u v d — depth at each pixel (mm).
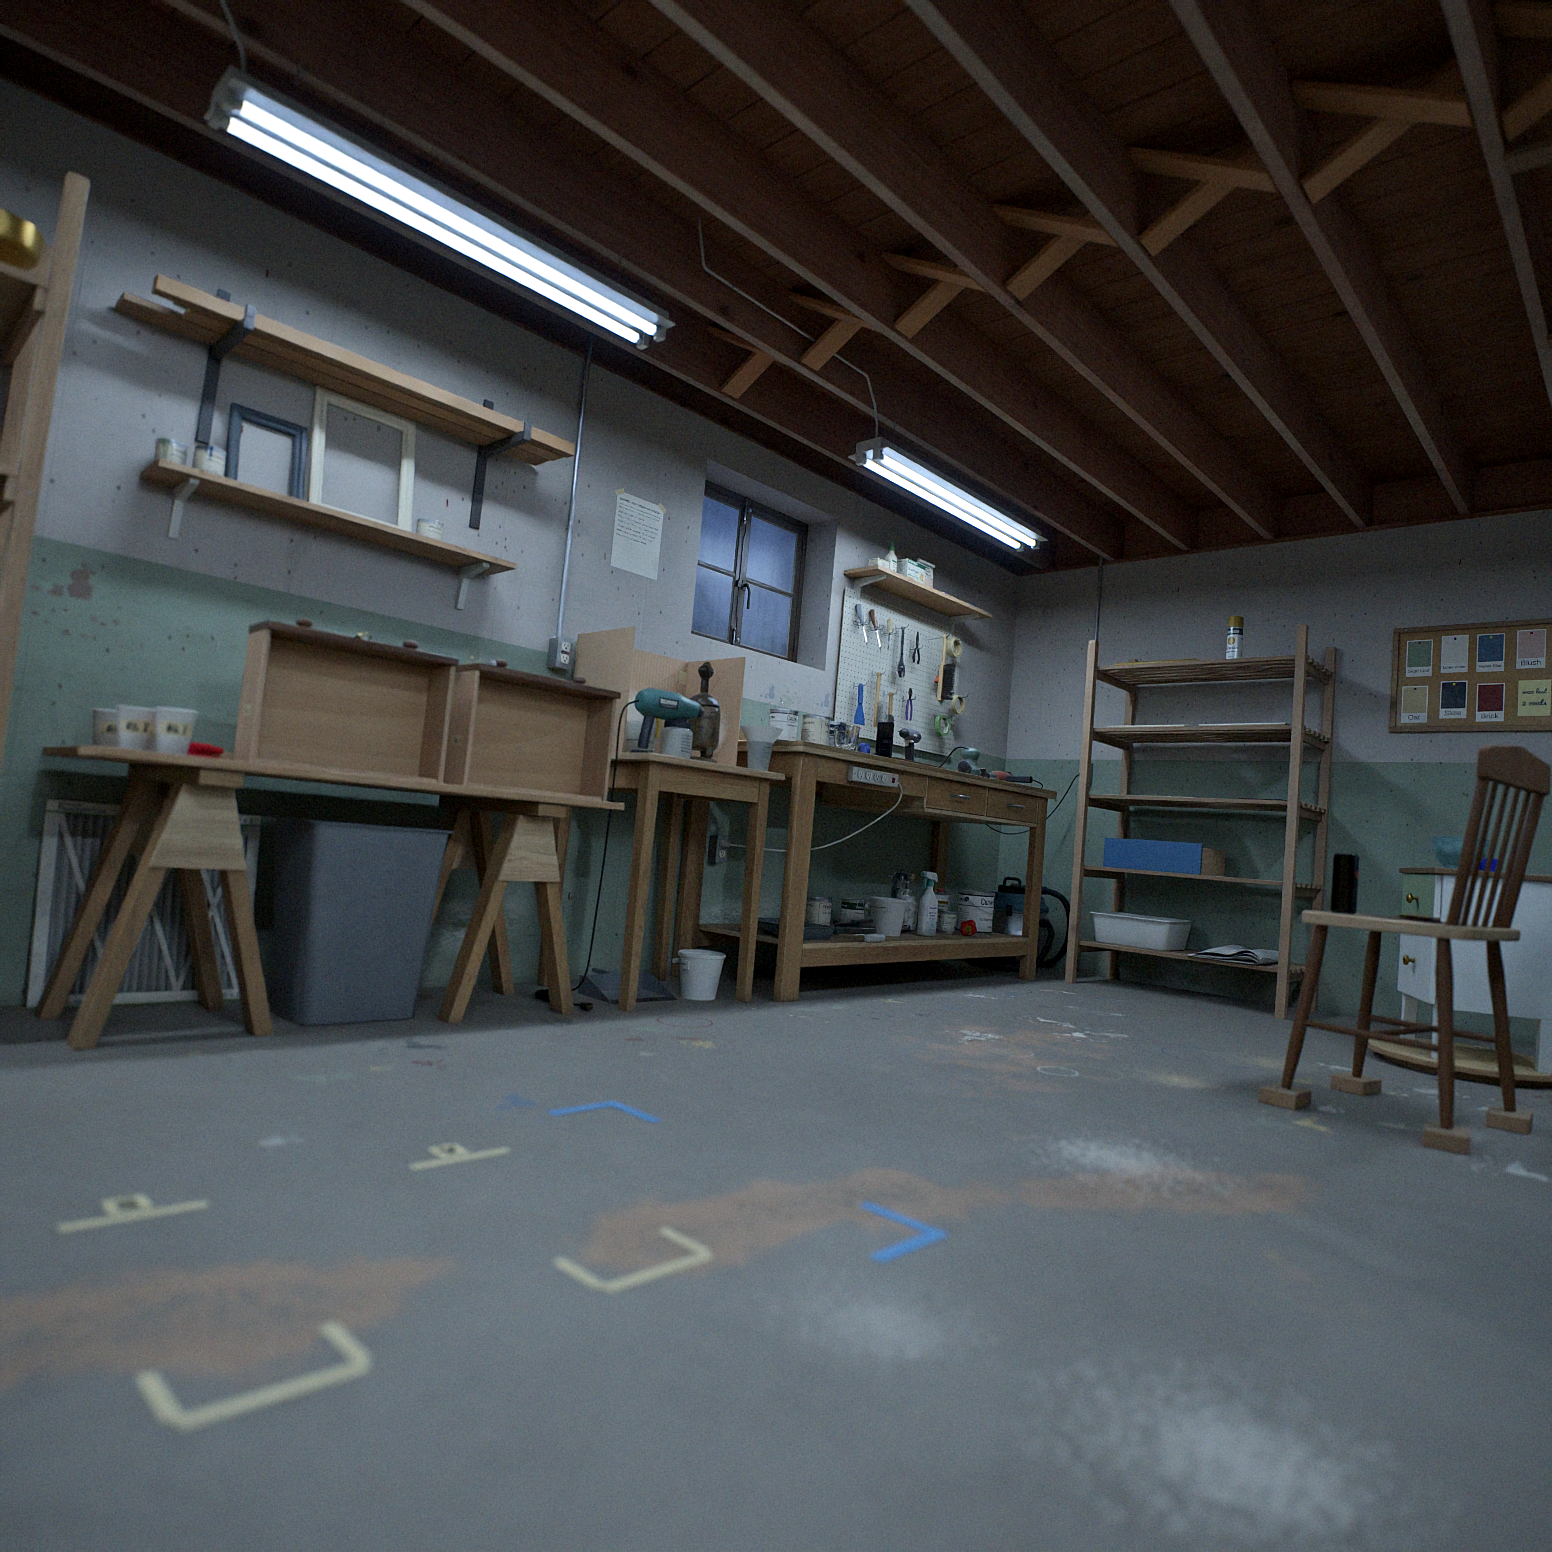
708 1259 1267
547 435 3056
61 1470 747
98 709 2217
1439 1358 1136
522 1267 1195
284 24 2140
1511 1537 812
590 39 2262
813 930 3578
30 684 2285
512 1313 1079
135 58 2269
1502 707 3951
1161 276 2700
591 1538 740
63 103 2320
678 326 3533
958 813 4137
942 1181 1653
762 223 2692
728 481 4079
